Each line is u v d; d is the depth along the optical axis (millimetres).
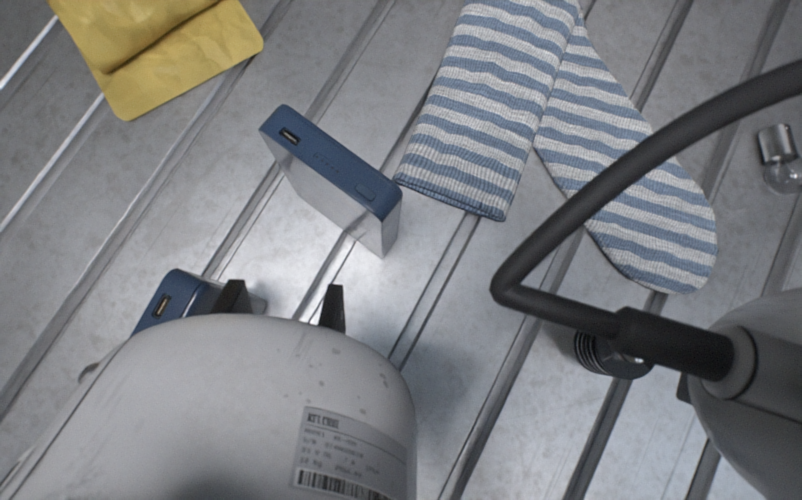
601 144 264
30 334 241
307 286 250
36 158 261
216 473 60
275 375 75
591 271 256
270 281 250
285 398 72
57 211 255
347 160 170
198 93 272
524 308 64
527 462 234
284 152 178
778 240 262
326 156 170
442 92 268
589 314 62
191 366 75
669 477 234
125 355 81
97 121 276
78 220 254
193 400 69
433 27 285
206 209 257
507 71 263
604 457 235
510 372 255
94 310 244
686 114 55
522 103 261
